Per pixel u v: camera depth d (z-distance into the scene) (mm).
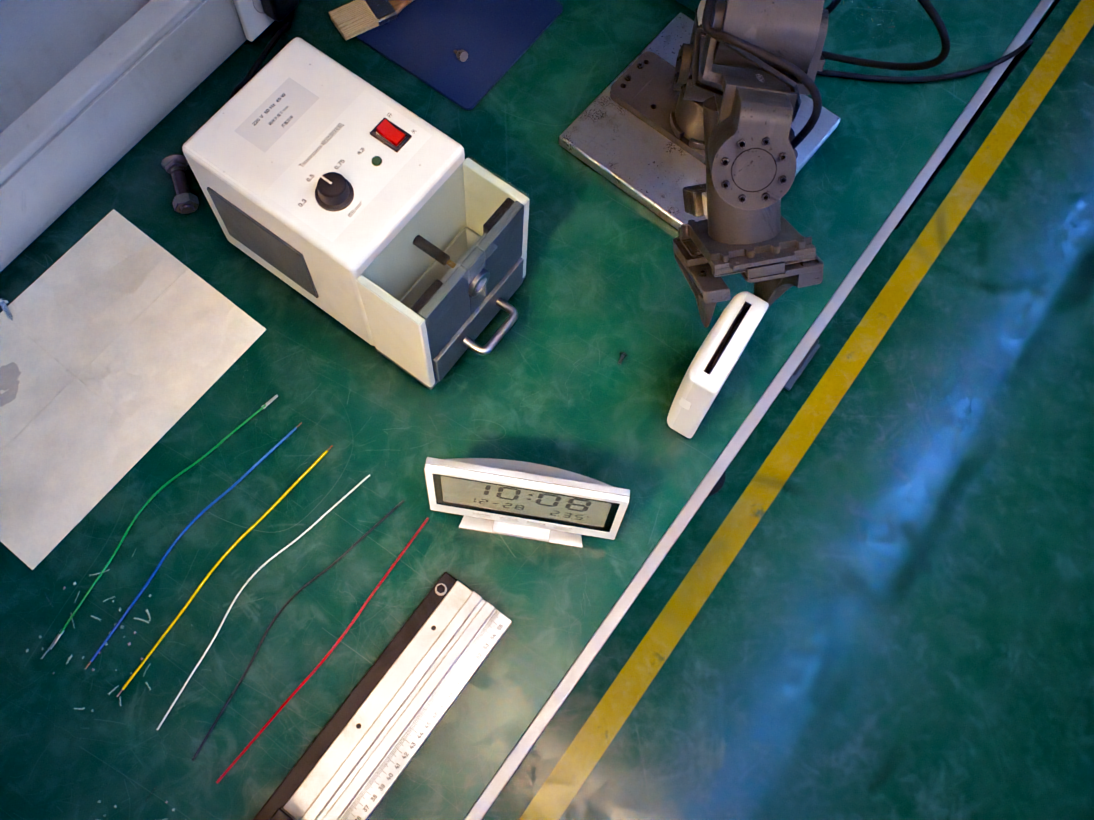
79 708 825
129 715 825
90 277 961
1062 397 1806
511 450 916
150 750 816
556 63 1069
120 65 931
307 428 917
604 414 932
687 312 971
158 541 876
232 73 1050
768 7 679
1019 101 2030
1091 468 1761
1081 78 2056
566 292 974
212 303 956
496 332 910
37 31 944
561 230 998
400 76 1056
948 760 1582
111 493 889
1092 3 2125
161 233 981
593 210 1007
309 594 865
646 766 1563
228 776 811
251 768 814
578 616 866
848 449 1757
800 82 713
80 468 895
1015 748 1592
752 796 1553
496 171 1019
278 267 912
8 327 940
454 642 843
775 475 1735
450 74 1054
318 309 959
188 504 888
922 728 1597
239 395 926
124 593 859
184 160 990
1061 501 1738
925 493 1734
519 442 919
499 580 875
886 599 1667
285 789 802
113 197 993
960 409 1791
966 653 1641
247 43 1064
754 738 1583
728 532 1697
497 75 1056
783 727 1590
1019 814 1558
